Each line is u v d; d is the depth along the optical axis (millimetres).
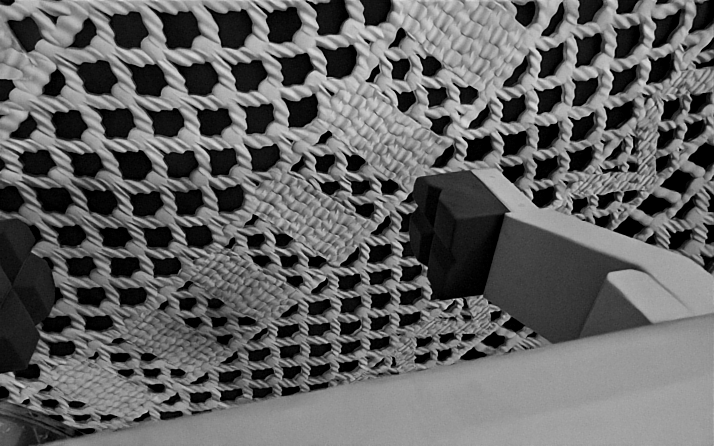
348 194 129
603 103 131
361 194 132
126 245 122
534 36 114
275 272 140
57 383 145
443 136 125
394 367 186
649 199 163
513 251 70
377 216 136
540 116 129
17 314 65
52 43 91
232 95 105
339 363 177
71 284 125
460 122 124
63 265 121
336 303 154
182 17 95
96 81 98
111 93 99
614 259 59
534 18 113
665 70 132
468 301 170
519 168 140
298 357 166
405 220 142
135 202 117
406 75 114
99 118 101
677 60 129
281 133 113
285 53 102
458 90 118
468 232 70
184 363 154
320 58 105
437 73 115
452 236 70
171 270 132
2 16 86
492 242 73
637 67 128
